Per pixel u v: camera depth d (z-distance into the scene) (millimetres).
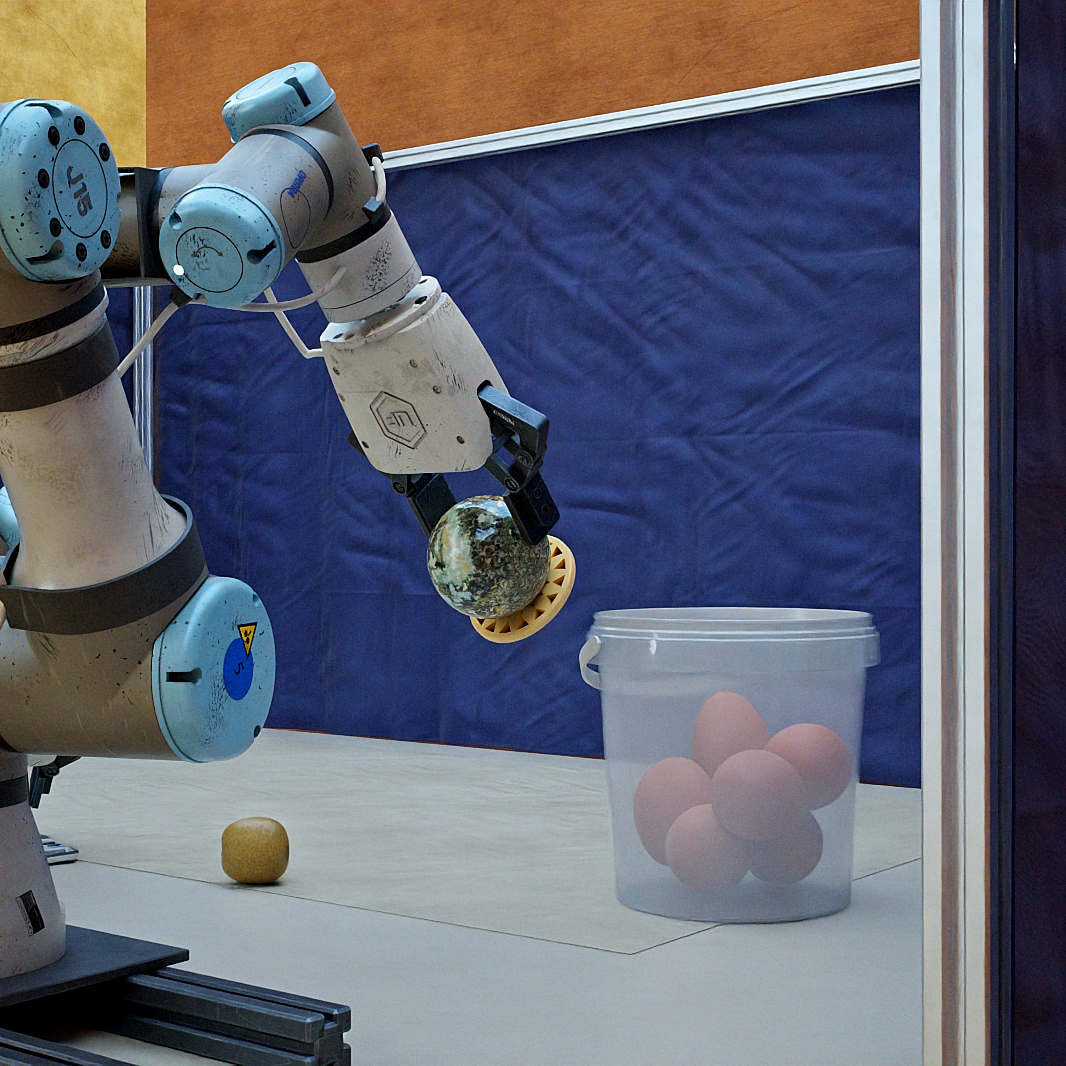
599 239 2026
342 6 2650
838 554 1842
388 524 2222
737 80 2255
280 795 1731
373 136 2614
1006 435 493
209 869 1351
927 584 493
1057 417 490
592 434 2033
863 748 1825
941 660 491
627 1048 884
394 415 1084
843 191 1840
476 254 2131
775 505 1877
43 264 738
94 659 828
